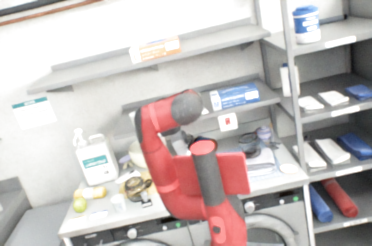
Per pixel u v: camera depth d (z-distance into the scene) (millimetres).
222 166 1131
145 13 1895
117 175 1987
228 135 2169
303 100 1760
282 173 1664
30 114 2069
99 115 2097
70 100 2054
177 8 1893
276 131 2156
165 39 1642
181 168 1188
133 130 1729
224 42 1574
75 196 1845
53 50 1944
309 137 2077
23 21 1878
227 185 1157
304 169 1718
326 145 1924
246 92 1685
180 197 1268
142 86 2044
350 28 1616
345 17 1828
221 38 1688
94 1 1816
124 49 1955
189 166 1173
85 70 1743
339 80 1956
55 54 1952
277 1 1905
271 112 2109
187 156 1166
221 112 1696
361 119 2080
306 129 2197
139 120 1102
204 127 2159
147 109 1105
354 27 1616
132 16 1898
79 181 2256
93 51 1956
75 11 1874
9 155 2165
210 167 1092
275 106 2130
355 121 2166
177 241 1733
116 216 1655
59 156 2184
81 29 1910
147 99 2068
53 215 2037
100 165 1935
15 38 1910
